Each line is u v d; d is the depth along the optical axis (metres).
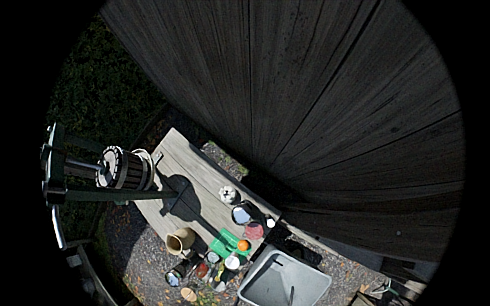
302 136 0.277
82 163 0.157
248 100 0.290
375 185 0.214
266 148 0.508
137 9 0.127
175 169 0.580
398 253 0.071
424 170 0.091
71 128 0.412
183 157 0.598
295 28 0.095
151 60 0.403
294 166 0.475
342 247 0.257
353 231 0.168
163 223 0.496
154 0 0.102
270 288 0.492
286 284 0.533
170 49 0.255
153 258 0.821
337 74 0.113
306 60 0.124
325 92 0.146
